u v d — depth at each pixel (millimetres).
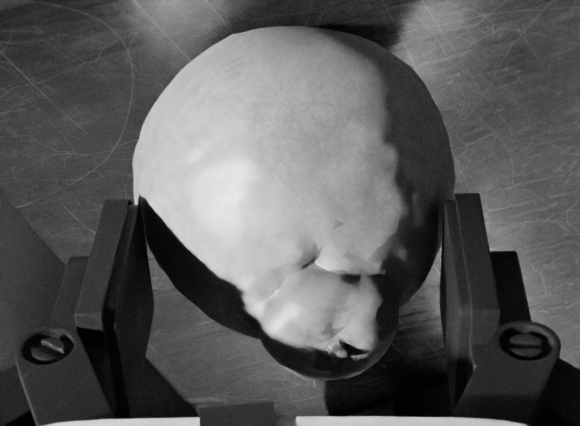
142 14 265
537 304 382
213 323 376
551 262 362
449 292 237
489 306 215
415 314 381
